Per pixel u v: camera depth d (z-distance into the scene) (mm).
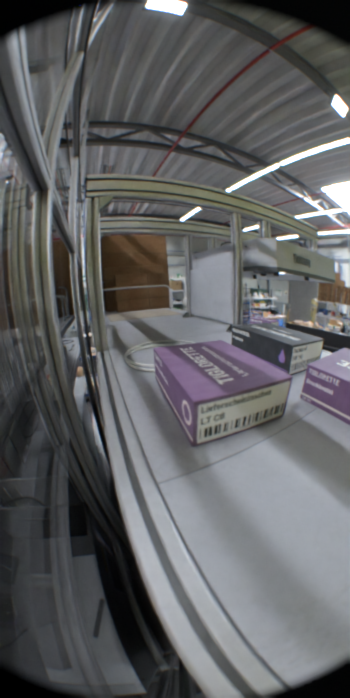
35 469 777
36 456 863
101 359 500
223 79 872
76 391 1225
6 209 734
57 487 559
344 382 205
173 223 896
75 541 469
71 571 348
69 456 455
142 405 298
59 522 447
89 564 391
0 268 787
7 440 698
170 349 351
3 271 856
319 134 1404
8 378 959
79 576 337
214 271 809
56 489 560
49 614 162
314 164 2374
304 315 7966
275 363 383
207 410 199
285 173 3044
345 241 5141
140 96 1285
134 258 1665
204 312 950
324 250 6202
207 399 195
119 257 1617
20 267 311
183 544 106
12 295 313
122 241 1593
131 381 377
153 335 720
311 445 184
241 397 207
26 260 312
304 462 163
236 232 614
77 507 452
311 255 660
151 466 186
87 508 444
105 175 413
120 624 154
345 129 939
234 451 198
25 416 990
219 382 226
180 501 145
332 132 1179
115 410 306
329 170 2314
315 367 250
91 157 2801
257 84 818
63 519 449
